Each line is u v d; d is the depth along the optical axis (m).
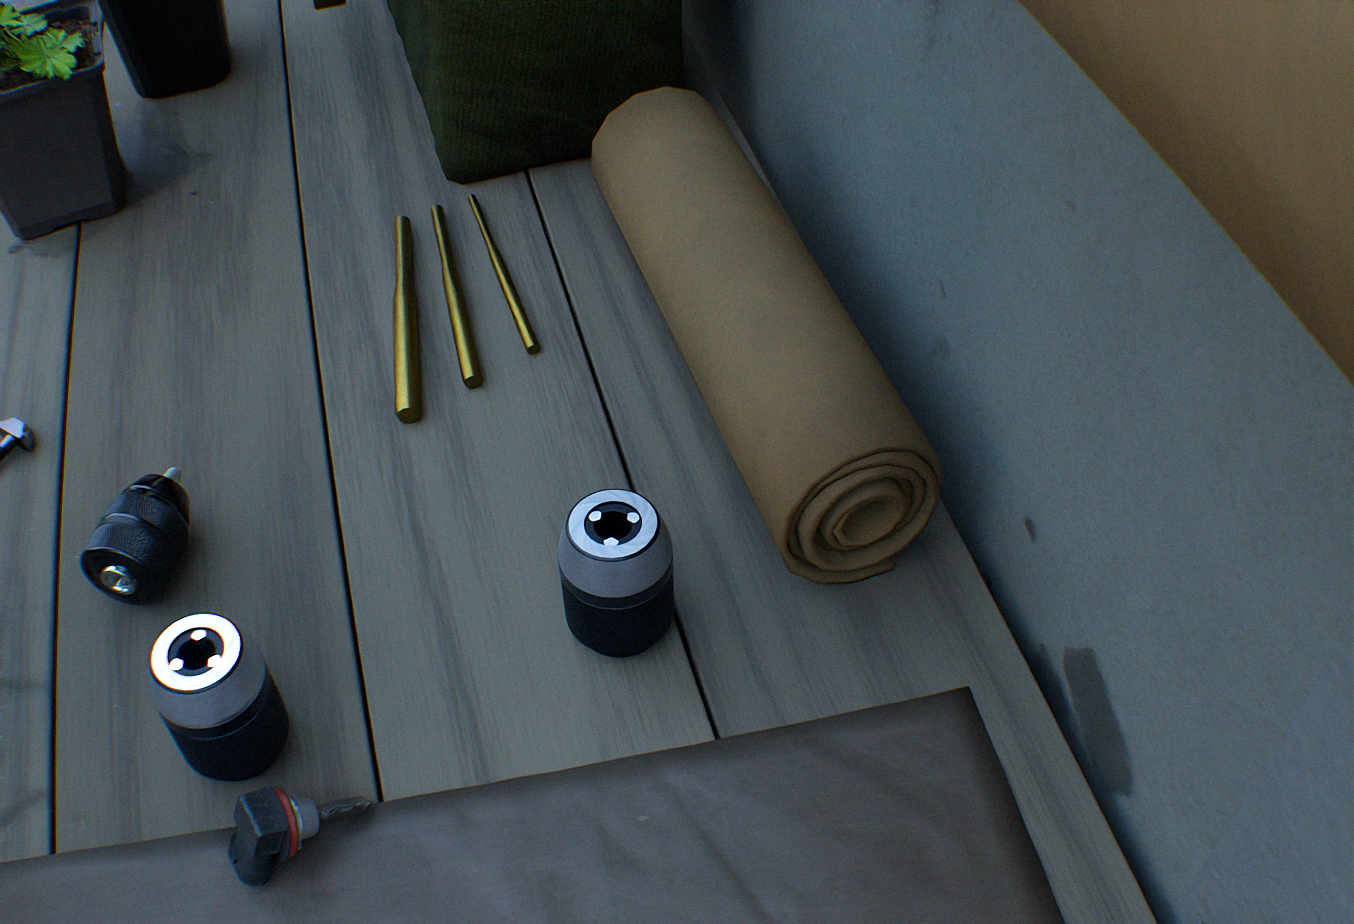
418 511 0.681
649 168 0.742
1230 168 0.189
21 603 0.641
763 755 0.584
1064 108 0.498
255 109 0.935
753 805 0.567
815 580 0.636
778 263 0.674
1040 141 0.523
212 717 0.530
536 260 0.813
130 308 0.791
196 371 0.752
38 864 0.545
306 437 0.716
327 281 0.803
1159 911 0.551
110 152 0.823
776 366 0.630
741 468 0.640
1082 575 0.569
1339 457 0.379
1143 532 0.509
